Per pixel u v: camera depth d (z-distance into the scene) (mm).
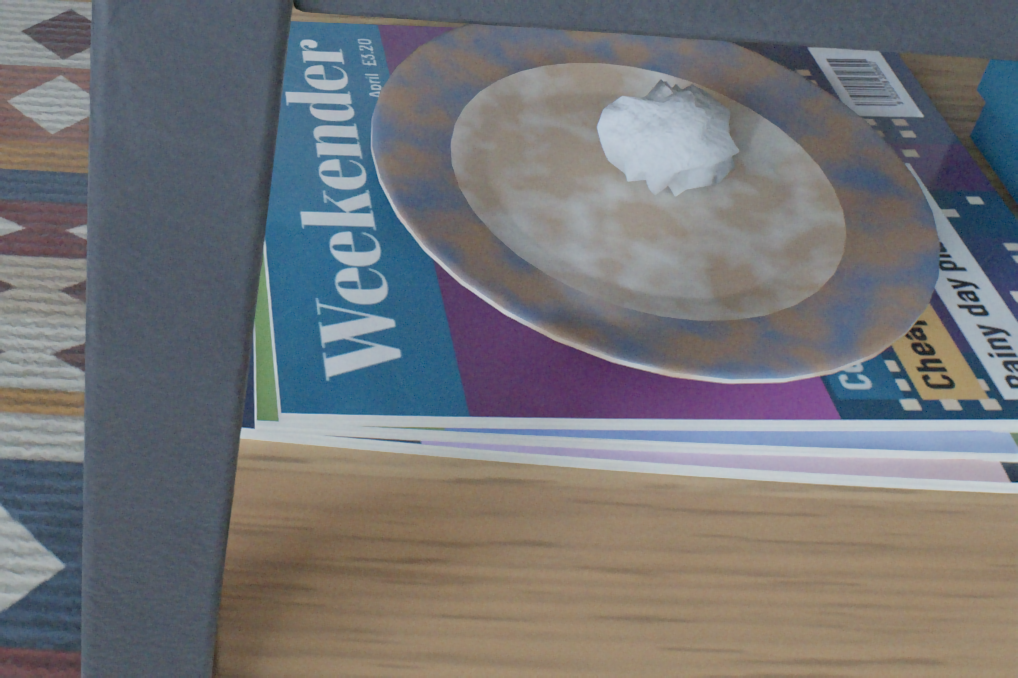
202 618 283
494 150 493
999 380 418
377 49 557
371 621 356
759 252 454
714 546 380
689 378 393
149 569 273
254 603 359
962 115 567
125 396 244
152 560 272
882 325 413
